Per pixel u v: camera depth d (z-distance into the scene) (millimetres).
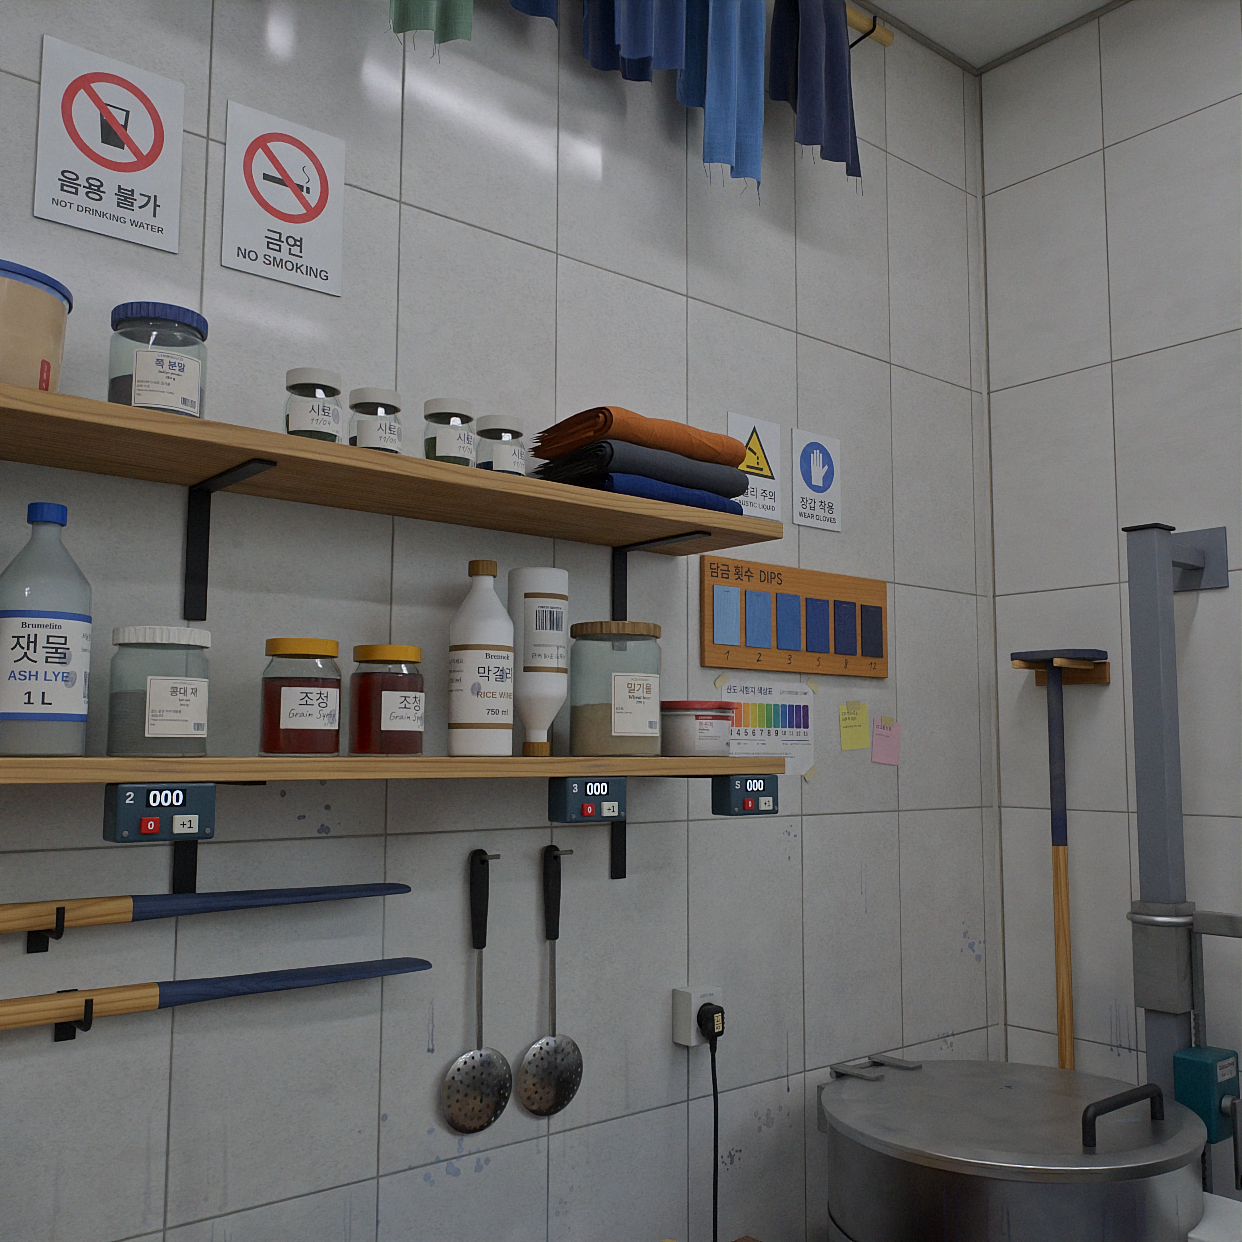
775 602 1929
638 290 1805
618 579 1731
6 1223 1179
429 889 1505
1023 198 2336
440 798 1525
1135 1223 1421
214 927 1330
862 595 2070
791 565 1978
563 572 1520
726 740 1637
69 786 1245
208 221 1385
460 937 1528
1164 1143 1480
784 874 1914
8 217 1248
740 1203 1802
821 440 2045
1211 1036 1963
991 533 2346
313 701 1266
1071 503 2216
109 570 1287
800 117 1901
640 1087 1696
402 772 1256
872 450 2136
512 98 1680
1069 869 2171
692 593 1830
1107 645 2144
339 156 1496
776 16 1964
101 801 1264
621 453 1502
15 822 1210
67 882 1237
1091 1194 1412
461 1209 1501
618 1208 1656
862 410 2127
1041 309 2290
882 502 2143
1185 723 2029
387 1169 1441
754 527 1623
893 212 2229
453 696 1424
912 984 2099
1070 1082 1745
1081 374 2217
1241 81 2028
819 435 2042
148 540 1315
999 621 2315
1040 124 2318
